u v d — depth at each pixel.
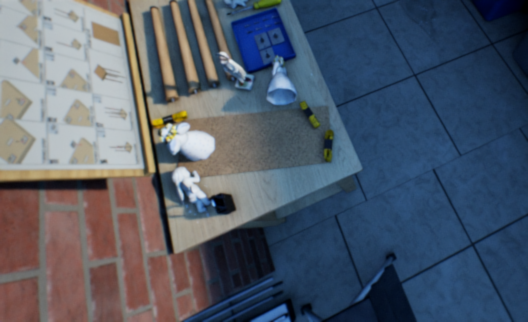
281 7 1.038
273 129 0.861
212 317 1.299
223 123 0.865
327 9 1.990
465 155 1.621
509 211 1.512
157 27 0.963
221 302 1.322
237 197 0.789
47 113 0.487
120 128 0.578
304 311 1.271
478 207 1.517
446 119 1.702
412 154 1.617
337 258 1.414
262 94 0.907
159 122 0.839
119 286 0.582
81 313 0.492
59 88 0.521
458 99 1.753
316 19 1.956
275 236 1.445
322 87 0.921
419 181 1.563
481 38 1.924
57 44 0.557
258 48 0.963
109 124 0.564
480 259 1.426
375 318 0.824
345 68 1.818
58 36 0.566
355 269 1.399
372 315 0.826
